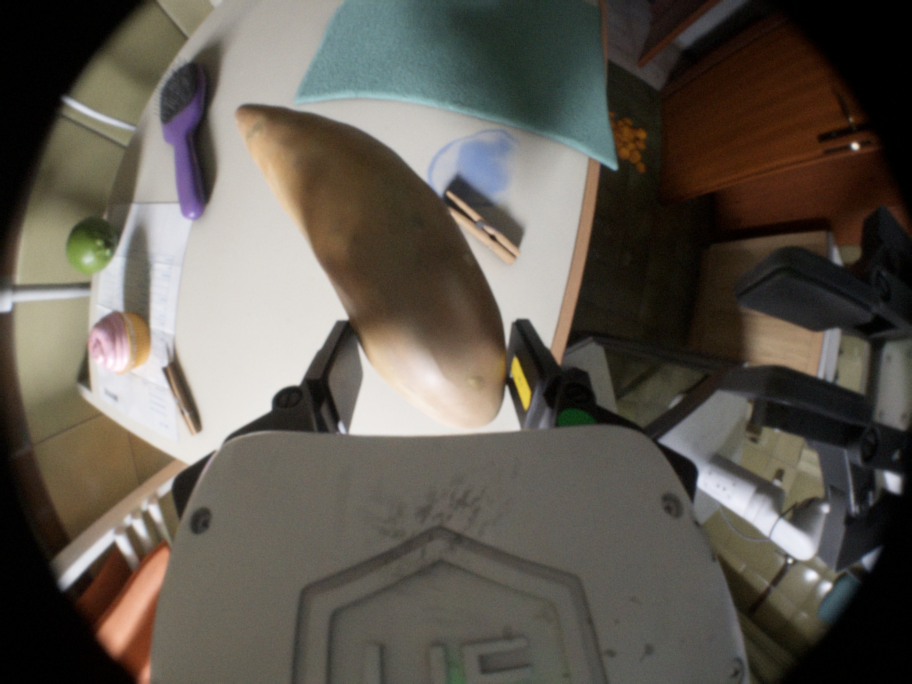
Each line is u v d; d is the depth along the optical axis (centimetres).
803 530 17.1
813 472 53.8
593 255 116.7
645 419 134.4
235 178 16.9
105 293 15.0
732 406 44.0
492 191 20.3
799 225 66.2
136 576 13.5
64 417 12.1
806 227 63.2
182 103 12.2
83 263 10.3
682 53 106.5
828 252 45.5
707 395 42.9
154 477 26.2
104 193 14.1
